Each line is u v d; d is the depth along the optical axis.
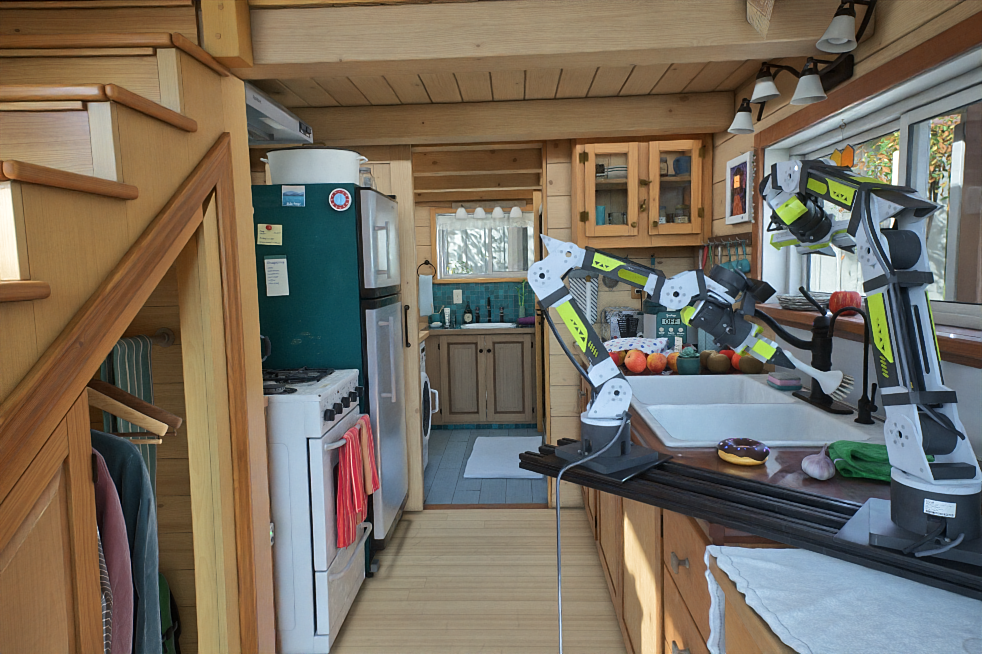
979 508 0.813
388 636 2.259
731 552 0.956
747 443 1.299
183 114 1.508
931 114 1.557
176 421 1.571
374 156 3.202
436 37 1.667
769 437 1.730
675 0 1.632
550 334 3.298
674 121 2.623
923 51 1.407
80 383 1.140
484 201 5.278
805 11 1.621
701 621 1.151
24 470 1.015
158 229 1.354
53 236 1.083
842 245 1.179
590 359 1.168
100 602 1.192
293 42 1.685
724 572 0.915
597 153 2.894
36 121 1.253
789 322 2.088
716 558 0.956
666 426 1.743
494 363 4.941
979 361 1.256
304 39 1.683
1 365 0.973
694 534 1.178
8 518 0.987
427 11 1.662
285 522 2.100
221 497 1.655
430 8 1.661
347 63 1.704
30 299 1.009
